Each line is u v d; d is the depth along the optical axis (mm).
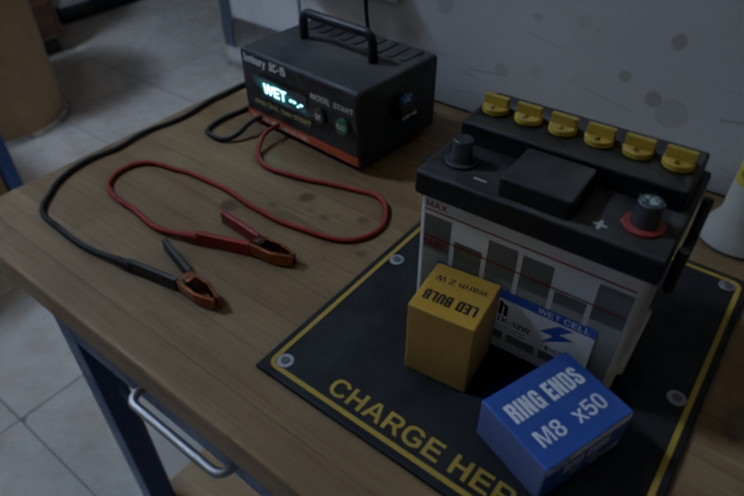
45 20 3033
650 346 518
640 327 507
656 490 419
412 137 799
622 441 449
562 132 455
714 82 635
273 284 585
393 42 771
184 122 832
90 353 760
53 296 573
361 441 454
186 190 707
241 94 897
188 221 661
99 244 632
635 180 420
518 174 423
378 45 768
